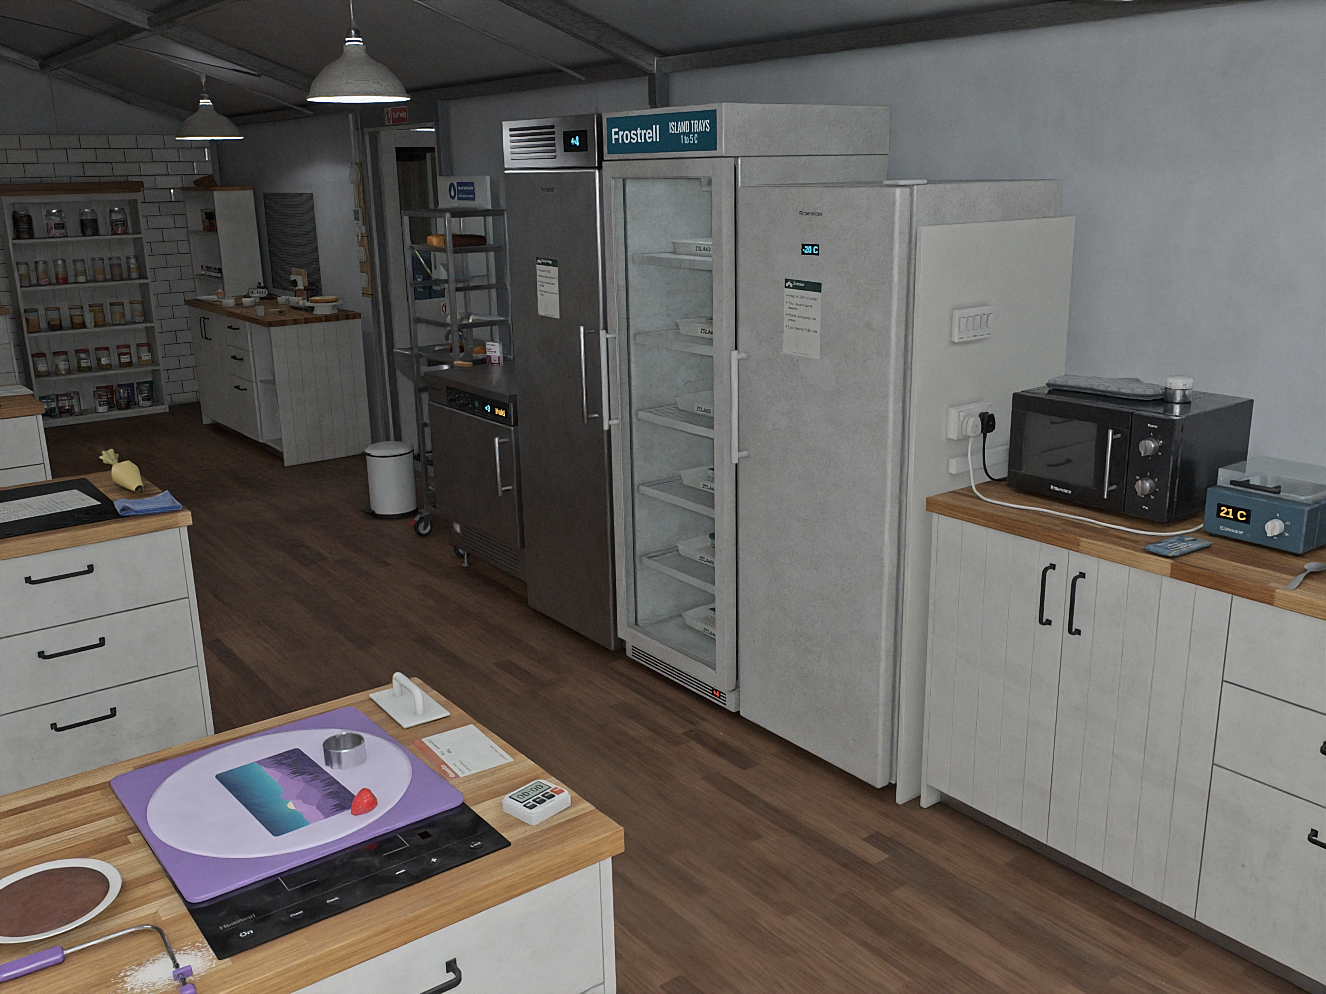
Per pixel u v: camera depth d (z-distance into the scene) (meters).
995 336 3.217
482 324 5.472
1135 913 2.882
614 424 4.119
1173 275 3.231
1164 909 2.856
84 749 3.112
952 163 3.753
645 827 3.301
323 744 1.743
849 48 3.962
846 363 3.195
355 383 7.618
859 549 3.282
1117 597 2.735
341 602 5.079
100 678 3.100
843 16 3.890
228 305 7.968
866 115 3.727
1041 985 2.637
